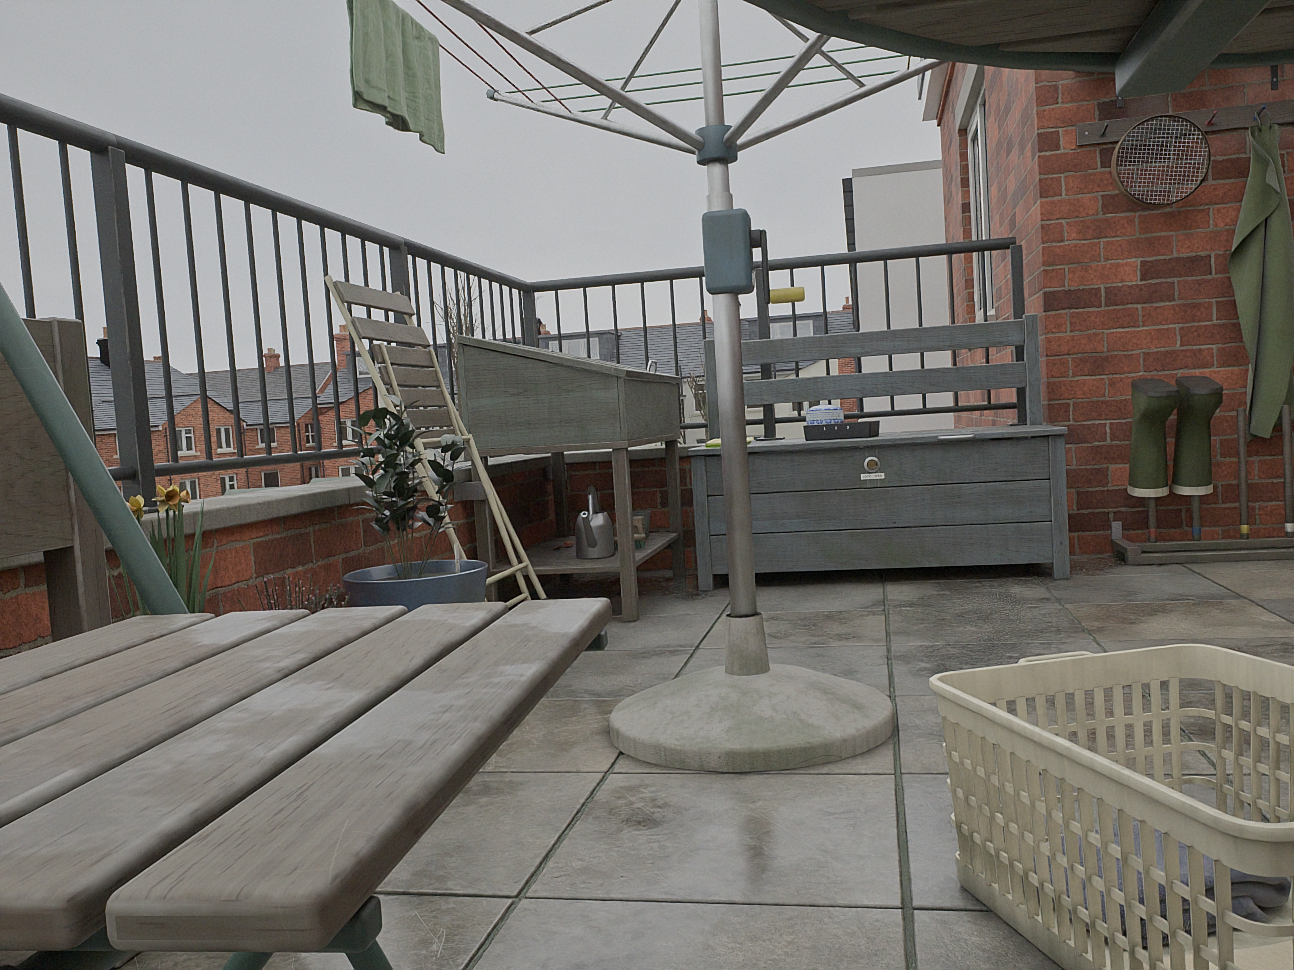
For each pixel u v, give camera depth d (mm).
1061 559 3245
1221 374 3571
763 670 1902
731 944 1143
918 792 1554
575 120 2234
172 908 219
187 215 2060
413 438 2330
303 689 393
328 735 345
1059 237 3638
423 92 2059
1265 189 3403
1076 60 495
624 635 2828
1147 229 3582
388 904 1298
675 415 3707
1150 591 2970
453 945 1184
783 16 411
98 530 1180
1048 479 3272
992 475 3274
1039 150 3630
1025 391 3774
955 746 1220
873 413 3893
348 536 2420
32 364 603
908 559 3343
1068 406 3674
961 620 2743
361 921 235
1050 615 2733
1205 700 1913
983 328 3643
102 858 241
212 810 277
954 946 1110
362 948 235
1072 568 3443
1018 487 3261
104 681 427
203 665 447
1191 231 3555
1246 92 3491
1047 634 2520
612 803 1593
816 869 1319
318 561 2286
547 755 1842
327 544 2326
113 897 222
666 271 3996
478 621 515
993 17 437
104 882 234
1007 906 1140
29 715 379
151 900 220
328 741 324
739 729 1736
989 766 1137
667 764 1741
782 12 407
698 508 3455
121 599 1688
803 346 3768
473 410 3050
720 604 3197
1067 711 1901
